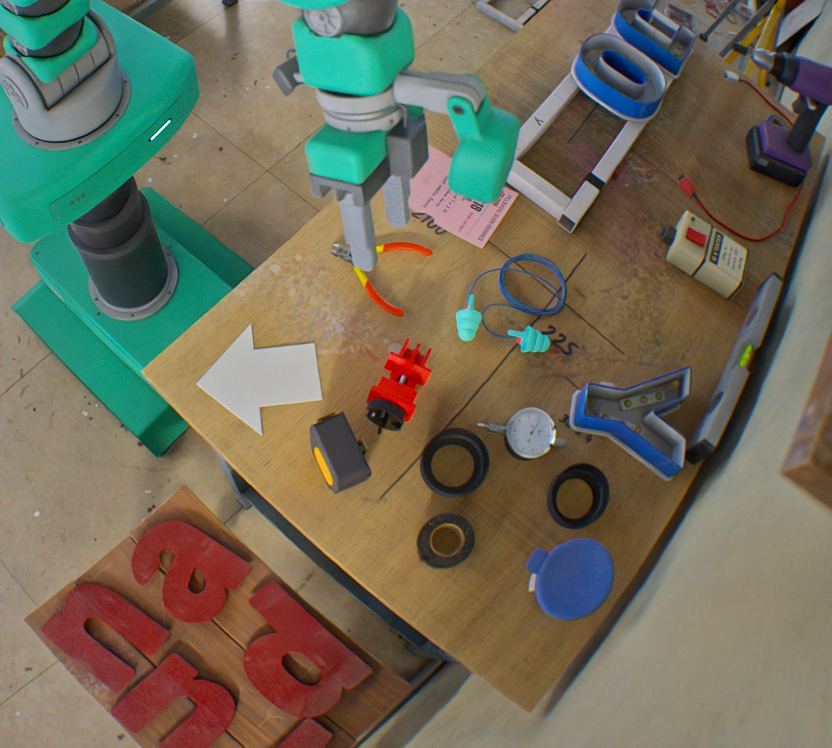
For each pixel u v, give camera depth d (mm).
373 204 885
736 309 760
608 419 665
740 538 456
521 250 836
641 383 684
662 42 988
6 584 1290
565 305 789
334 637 890
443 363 759
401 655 1187
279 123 2003
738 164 897
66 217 955
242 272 1581
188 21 2283
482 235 843
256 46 2193
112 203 1156
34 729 1086
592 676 509
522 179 867
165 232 1650
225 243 1783
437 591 612
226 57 2171
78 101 896
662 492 640
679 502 629
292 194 1860
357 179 495
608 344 754
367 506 672
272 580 960
